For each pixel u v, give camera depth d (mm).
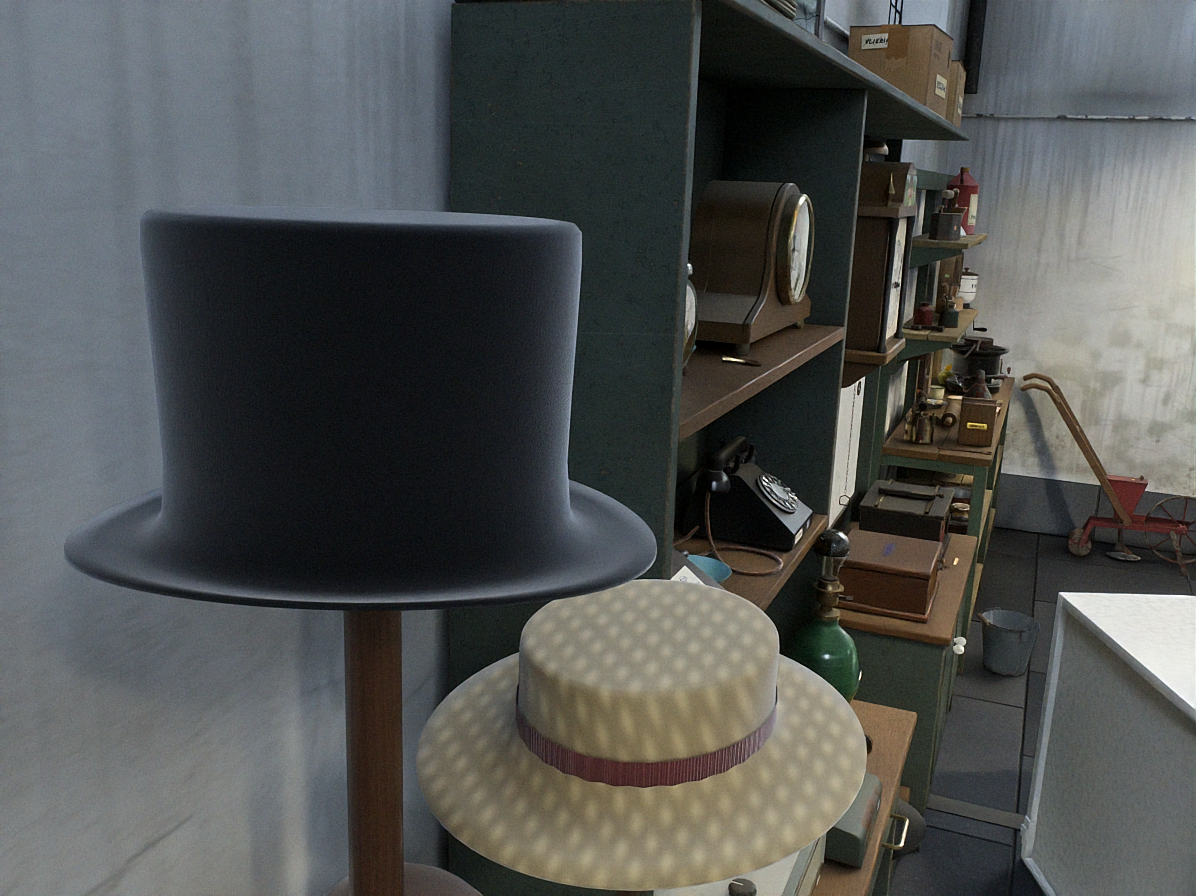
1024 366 5606
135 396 753
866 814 1524
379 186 989
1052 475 5664
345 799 1063
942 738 3557
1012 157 5426
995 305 5598
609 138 993
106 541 535
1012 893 2782
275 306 452
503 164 1038
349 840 598
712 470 1703
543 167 1023
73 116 678
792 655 1827
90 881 770
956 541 3554
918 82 2603
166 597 804
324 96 901
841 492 3400
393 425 467
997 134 5430
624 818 616
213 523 490
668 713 618
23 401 670
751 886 1203
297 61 865
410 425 469
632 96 976
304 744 989
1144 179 5228
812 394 1875
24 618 691
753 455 1851
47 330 680
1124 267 5338
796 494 1922
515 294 476
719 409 1173
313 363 457
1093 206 5334
